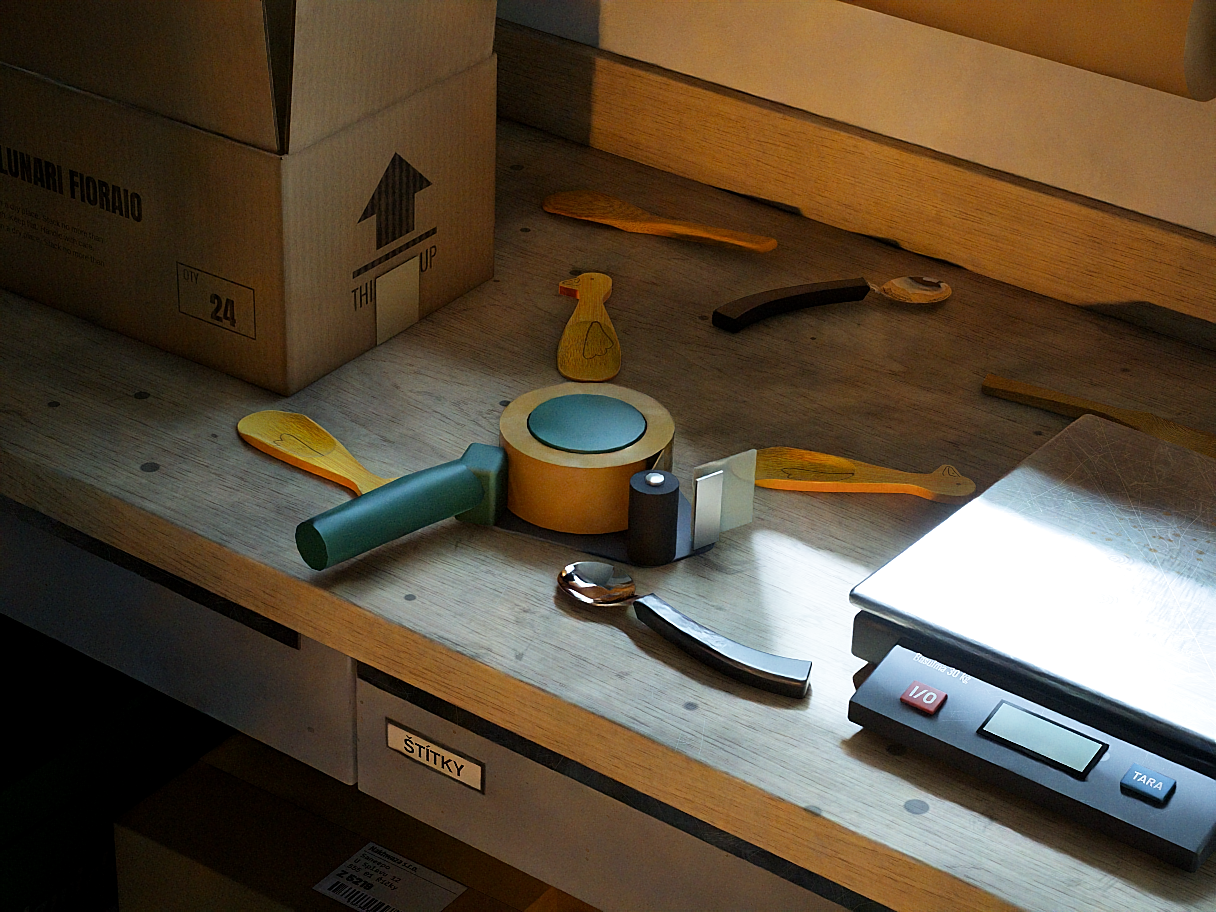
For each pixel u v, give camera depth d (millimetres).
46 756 2590
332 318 1942
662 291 2088
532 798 1743
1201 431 1919
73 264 1998
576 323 2024
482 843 1789
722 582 1743
